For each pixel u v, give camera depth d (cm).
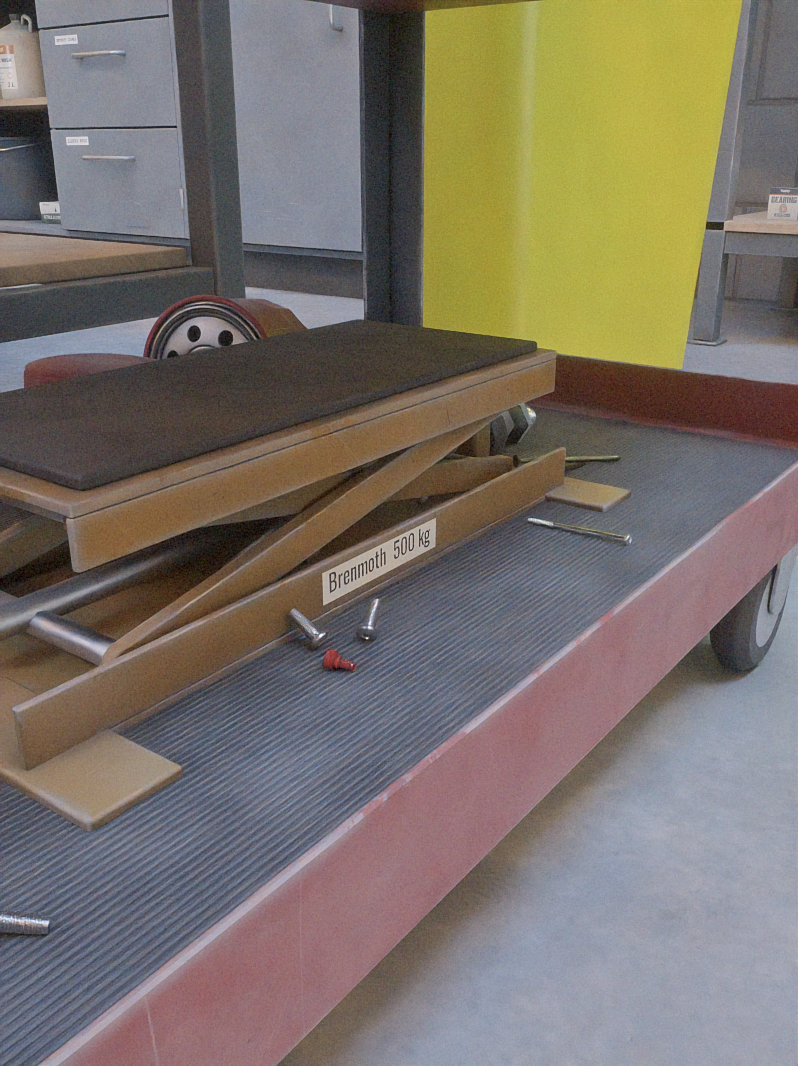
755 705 68.0
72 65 276.9
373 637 43.6
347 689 40.1
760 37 225.8
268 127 242.1
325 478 43.8
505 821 33.0
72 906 28.6
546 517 58.7
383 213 88.4
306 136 236.1
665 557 53.0
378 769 34.9
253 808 32.9
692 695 69.2
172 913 28.4
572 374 82.6
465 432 54.0
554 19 93.8
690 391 77.0
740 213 239.5
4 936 27.5
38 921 27.4
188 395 45.2
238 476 39.3
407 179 86.9
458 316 106.2
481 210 99.8
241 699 39.3
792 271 227.7
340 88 226.4
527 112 95.8
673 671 72.4
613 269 109.4
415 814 27.9
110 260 95.6
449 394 50.3
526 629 45.1
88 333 203.1
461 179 100.4
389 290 91.5
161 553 46.4
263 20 233.6
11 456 36.4
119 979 26.1
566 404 83.7
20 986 25.9
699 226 115.1
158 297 96.5
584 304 108.6
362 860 26.1
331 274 252.6
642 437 74.8
